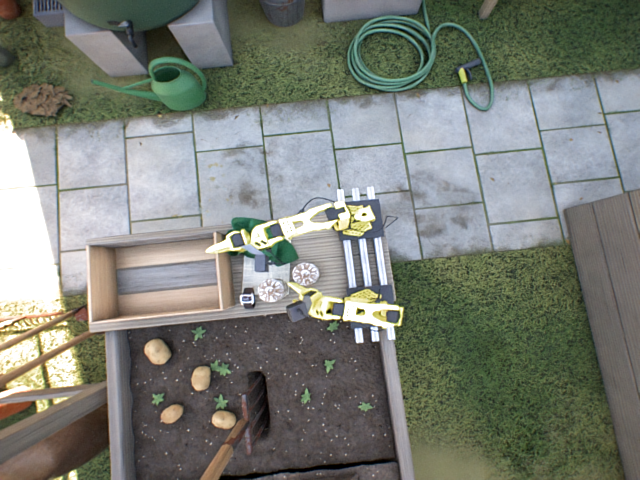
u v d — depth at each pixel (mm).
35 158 1627
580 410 1467
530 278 1542
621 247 1294
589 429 1457
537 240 1567
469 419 1463
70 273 1553
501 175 1609
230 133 1641
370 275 1000
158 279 995
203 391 1045
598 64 1684
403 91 1667
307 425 1034
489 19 1712
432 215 1584
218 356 1054
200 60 1622
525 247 1563
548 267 1550
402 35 1694
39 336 1515
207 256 1004
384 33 1710
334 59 1692
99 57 1532
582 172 1610
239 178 1611
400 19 1672
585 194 1595
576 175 1608
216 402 1035
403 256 1559
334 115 1652
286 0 1518
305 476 990
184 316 986
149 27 1361
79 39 1414
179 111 1657
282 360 1061
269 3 1544
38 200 1599
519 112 1651
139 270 999
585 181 1608
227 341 1064
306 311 751
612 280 1355
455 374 1488
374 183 1606
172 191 1603
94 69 1688
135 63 1596
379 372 1055
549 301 1529
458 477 1432
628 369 1336
